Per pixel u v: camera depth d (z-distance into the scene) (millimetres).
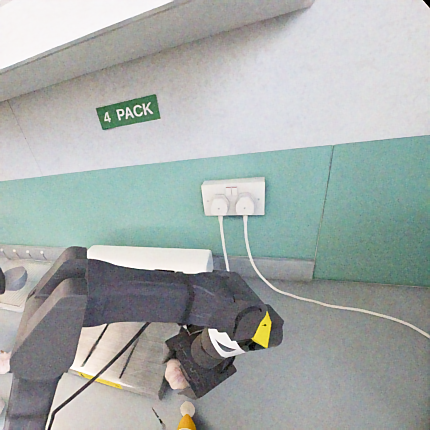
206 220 693
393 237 549
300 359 514
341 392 450
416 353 476
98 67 506
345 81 431
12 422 318
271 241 661
